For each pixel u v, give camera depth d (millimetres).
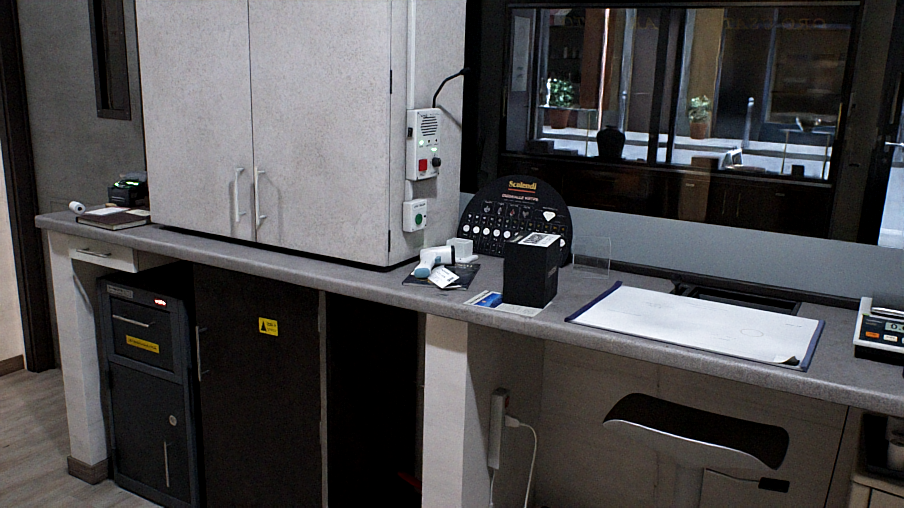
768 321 1723
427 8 2000
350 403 2237
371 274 2019
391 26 1875
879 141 5637
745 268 1975
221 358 2319
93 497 2730
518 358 2146
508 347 2073
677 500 1817
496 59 7022
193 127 2265
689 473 1784
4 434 3151
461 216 2309
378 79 1902
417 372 2582
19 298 3683
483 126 7229
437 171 2103
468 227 2291
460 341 1860
